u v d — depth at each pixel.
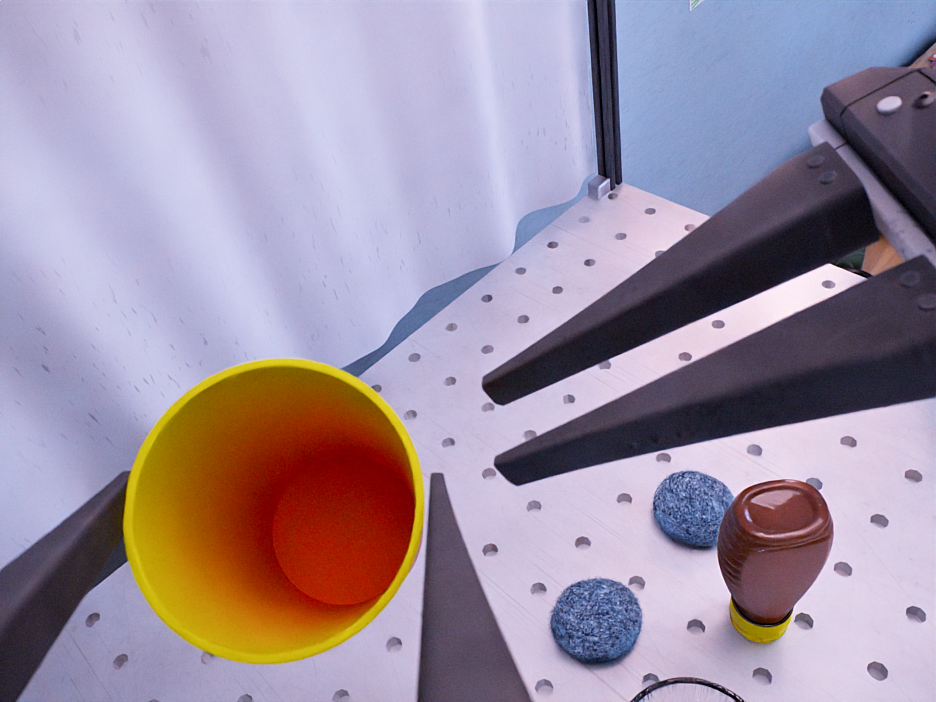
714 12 1.220
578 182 0.924
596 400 0.720
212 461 0.261
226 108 0.593
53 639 0.178
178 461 0.239
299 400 0.260
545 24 0.774
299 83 0.620
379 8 0.651
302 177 0.660
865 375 0.186
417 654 0.590
